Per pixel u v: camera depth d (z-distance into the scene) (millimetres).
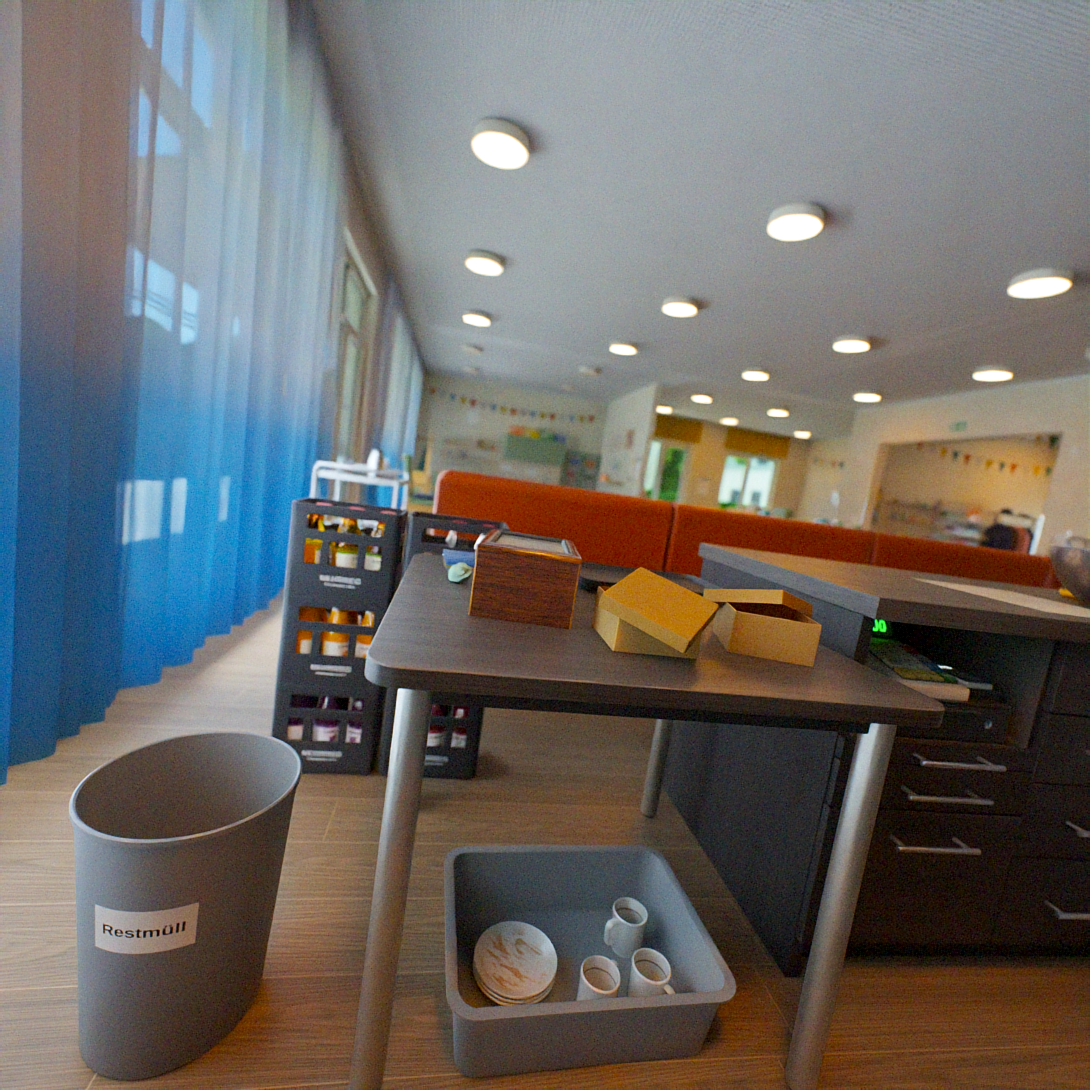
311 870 1291
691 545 2522
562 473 14132
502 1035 892
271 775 1066
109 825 937
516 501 2353
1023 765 1193
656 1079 949
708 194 4007
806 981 951
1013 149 3163
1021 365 6755
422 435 13563
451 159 4051
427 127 3716
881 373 7912
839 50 2660
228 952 874
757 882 1321
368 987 783
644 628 839
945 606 1073
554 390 13393
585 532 2427
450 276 6503
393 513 1724
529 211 4647
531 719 2262
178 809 1043
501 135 3521
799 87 2913
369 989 783
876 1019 1130
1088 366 6481
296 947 1092
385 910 766
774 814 1288
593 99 3215
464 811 1592
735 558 1574
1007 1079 1053
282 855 963
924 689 1166
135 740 1714
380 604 1618
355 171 4436
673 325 7085
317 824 1449
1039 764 1200
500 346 9648
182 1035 855
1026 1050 1120
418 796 764
